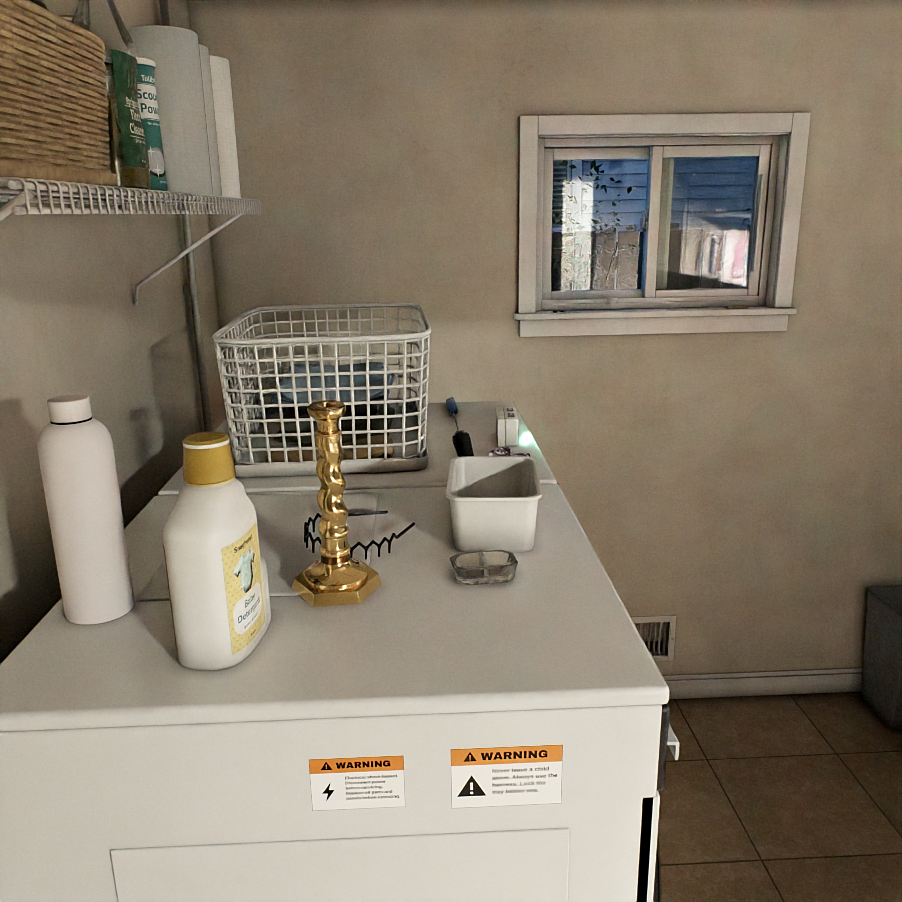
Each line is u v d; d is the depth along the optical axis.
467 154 2.569
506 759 0.869
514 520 1.182
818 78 2.554
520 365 2.768
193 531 0.857
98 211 0.905
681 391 2.821
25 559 1.324
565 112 2.547
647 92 2.542
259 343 1.478
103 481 0.977
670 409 2.838
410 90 2.508
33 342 1.373
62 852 0.876
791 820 2.523
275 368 1.496
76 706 0.840
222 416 2.682
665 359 2.786
